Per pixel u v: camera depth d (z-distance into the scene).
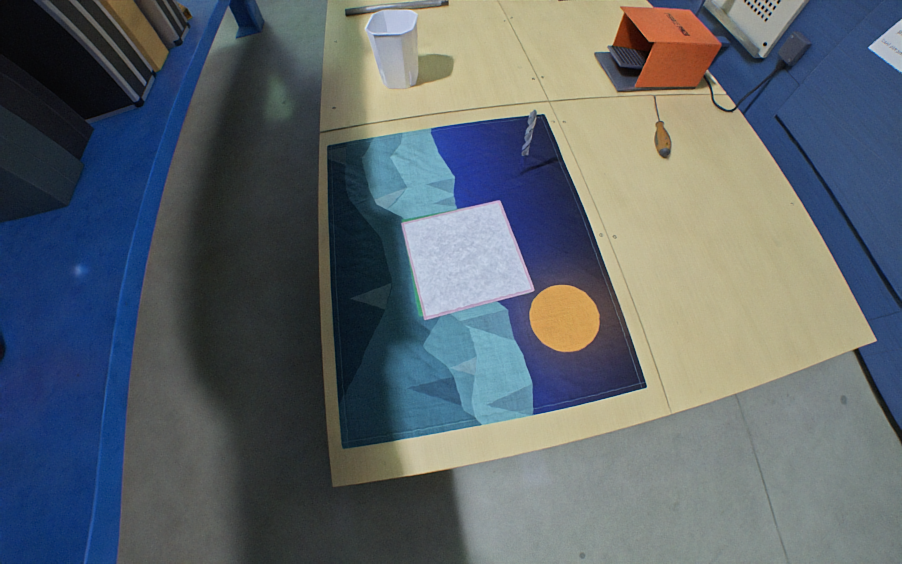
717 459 0.584
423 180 0.668
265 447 0.596
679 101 0.777
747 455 0.584
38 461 0.373
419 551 0.534
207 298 0.710
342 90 0.778
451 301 0.567
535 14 0.917
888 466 0.561
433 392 0.515
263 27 1.134
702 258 0.605
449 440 0.489
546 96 0.771
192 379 0.641
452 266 0.591
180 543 0.520
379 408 0.505
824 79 0.592
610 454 0.595
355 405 0.506
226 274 0.733
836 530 0.520
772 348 0.537
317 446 0.599
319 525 0.547
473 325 0.556
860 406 0.610
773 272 0.595
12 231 0.525
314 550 0.530
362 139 0.712
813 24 0.590
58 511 0.351
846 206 0.610
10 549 0.336
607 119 0.742
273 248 0.758
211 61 1.060
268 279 0.728
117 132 0.622
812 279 0.590
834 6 0.549
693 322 0.557
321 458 0.591
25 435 0.385
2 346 0.430
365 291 0.578
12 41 0.476
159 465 0.572
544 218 0.634
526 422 0.499
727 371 0.524
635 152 0.704
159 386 0.633
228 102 0.962
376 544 0.537
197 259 0.748
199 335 0.677
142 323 0.685
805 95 0.643
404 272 0.591
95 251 0.505
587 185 0.667
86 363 0.429
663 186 0.669
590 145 0.709
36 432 0.387
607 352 0.538
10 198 0.487
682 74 0.744
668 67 0.722
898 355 0.555
